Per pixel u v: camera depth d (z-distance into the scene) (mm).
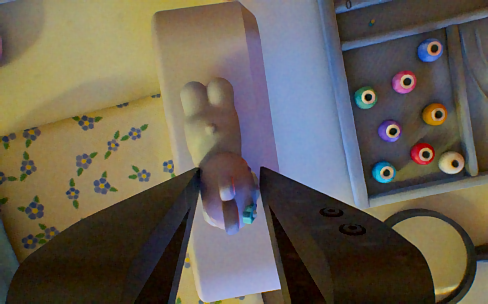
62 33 225
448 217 246
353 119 226
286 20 230
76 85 229
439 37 229
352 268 71
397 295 71
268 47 231
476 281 251
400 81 222
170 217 100
